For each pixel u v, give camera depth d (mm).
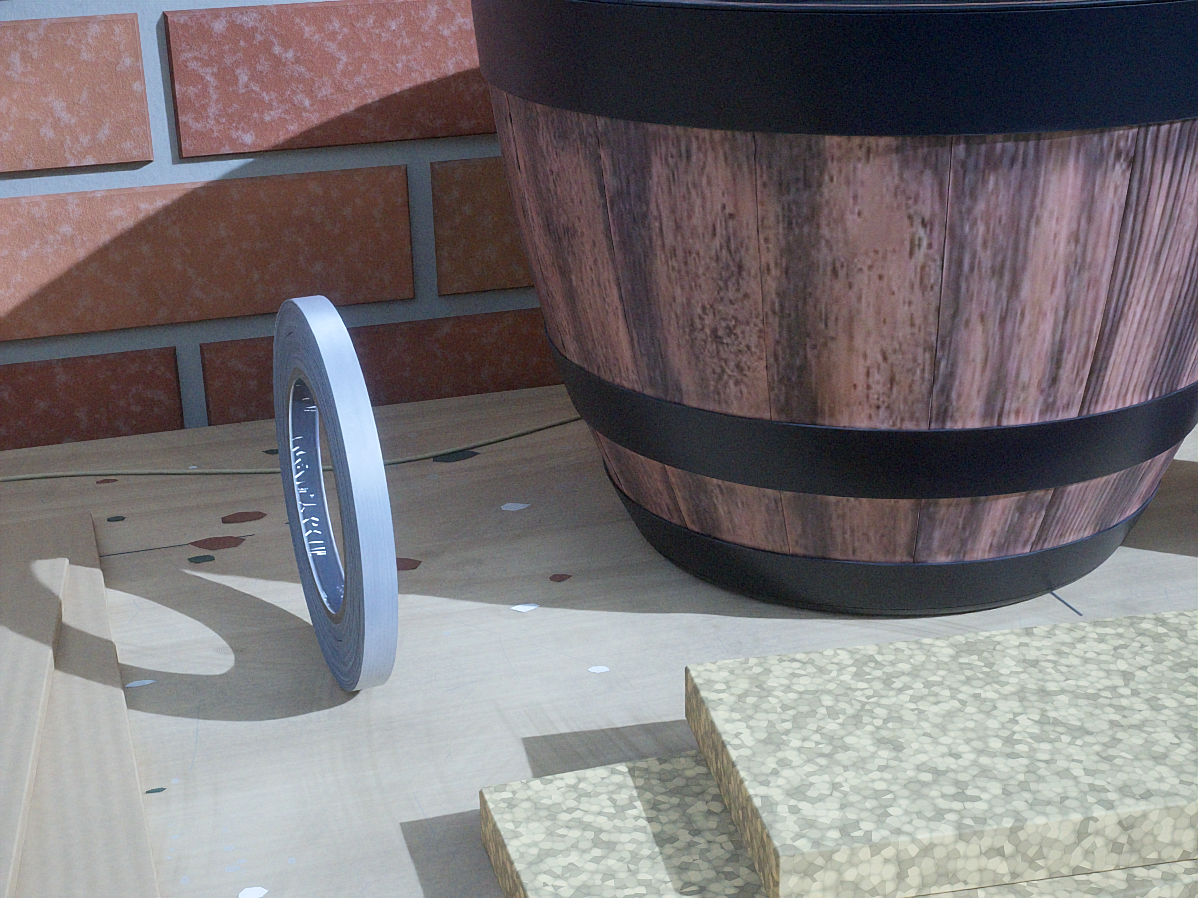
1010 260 533
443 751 550
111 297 807
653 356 588
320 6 790
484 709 574
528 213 618
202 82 787
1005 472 577
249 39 786
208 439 811
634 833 474
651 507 649
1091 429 577
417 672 599
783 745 479
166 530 715
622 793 492
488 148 837
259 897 481
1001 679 510
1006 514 593
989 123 510
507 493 742
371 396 858
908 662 521
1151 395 585
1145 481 625
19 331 800
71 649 605
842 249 534
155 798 529
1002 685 506
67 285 799
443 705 577
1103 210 531
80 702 571
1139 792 453
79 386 816
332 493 747
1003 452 571
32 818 508
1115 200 531
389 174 824
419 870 492
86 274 800
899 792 456
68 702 571
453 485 752
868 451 571
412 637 623
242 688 591
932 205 523
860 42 502
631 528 706
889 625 622
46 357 812
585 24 542
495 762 544
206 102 790
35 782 526
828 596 621
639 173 553
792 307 549
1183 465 753
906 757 472
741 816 466
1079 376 562
